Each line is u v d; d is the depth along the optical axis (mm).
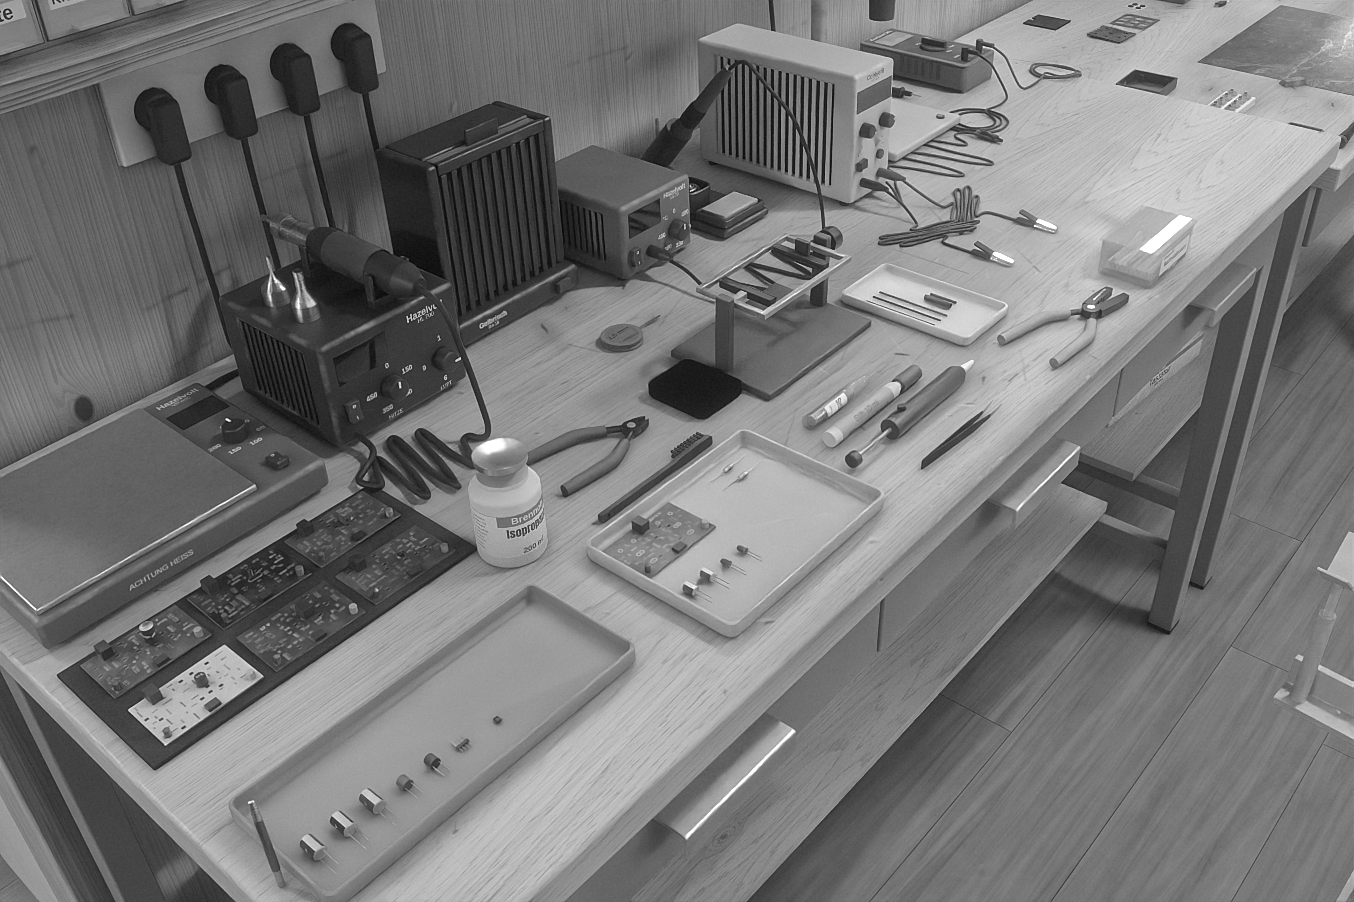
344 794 816
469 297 1260
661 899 1529
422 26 1323
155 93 1106
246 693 890
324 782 824
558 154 1546
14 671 942
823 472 1066
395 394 1128
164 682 901
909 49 1819
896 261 1383
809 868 1764
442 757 838
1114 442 2246
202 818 807
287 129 1245
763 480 1070
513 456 963
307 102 1208
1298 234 1794
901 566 1003
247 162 1194
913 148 1609
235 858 781
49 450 1151
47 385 1149
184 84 1133
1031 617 2150
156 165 1153
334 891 741
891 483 1064
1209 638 2092
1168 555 2030
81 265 1133
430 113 1373
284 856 762
